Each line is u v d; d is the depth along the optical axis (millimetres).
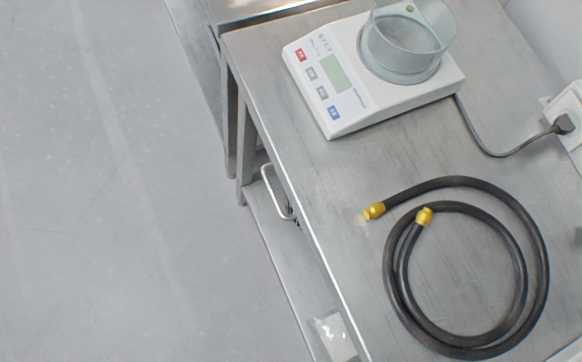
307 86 753
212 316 1407
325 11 861
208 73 1513
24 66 1680
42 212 1475
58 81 1669
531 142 795
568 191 765
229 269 1468
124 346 1346
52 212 1479
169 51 1770
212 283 1445
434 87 747
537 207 746
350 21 782
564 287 696
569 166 785
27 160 1538
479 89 827
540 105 830
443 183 728
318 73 755
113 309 1384
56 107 1627
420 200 729
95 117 1628
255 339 1394
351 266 675
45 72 1678
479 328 658
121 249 1457
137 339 1358
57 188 1512
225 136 1320
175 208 1528
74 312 1367
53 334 1333
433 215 721
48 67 1688
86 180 1533
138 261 1448
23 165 1529
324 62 757
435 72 753
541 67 867
